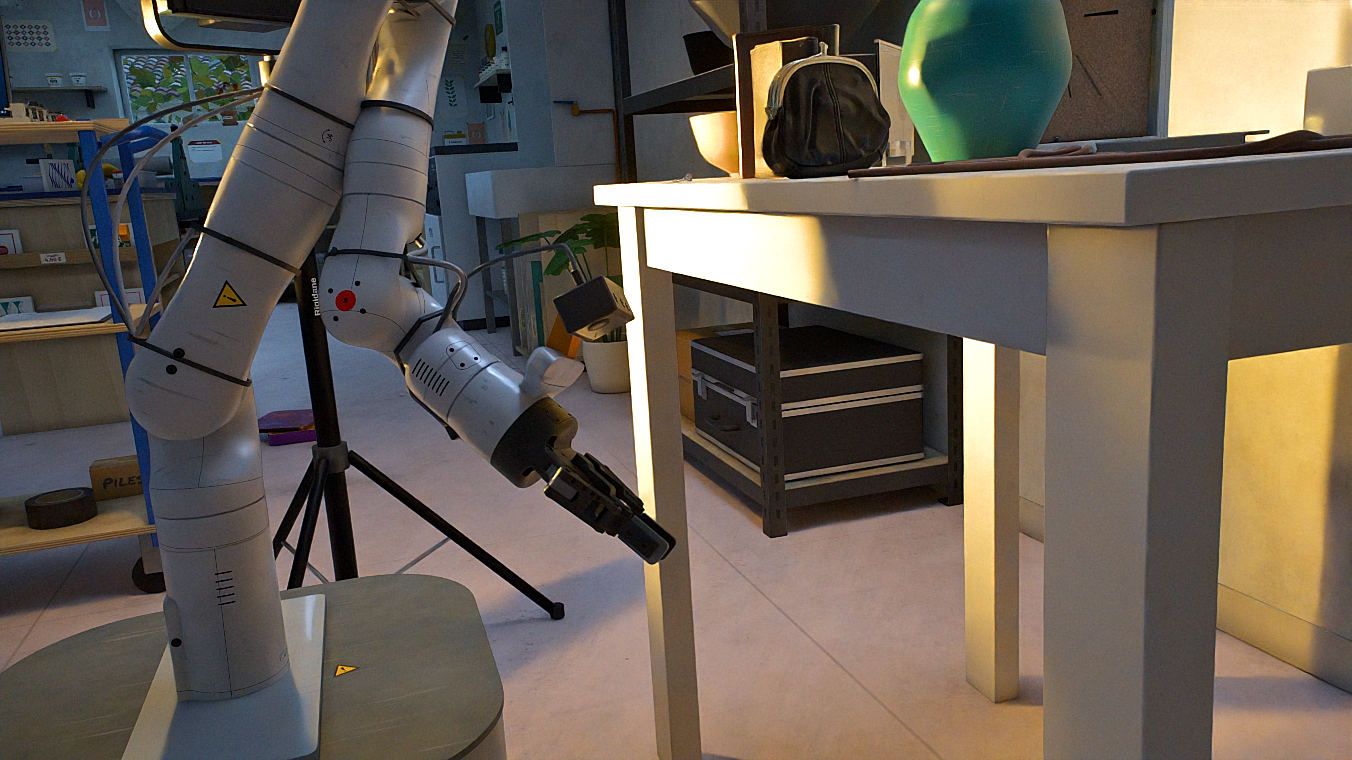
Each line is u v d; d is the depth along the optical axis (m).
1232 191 0.417
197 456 0.927
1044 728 0.538
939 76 0.820
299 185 0.862
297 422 3.219
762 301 2.003
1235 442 1.536
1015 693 1.434
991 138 0.831
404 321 0.870
